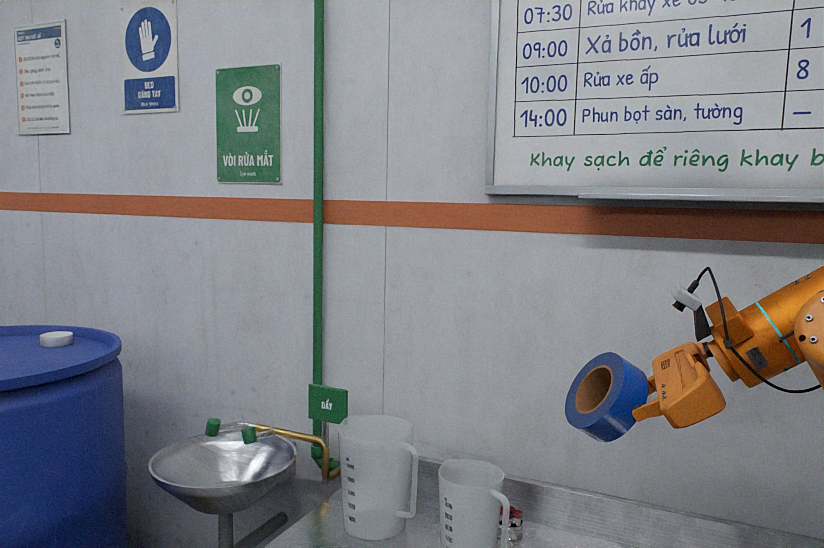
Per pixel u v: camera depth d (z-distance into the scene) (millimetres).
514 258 1294
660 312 1186
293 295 1534
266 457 1500
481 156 1302
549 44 1208
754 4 1062
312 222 1490
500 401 1336
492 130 1267
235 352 1628
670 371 940
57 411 1279
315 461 1518
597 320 1236
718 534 1115
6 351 1495
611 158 1181
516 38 1233
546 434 1301
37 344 1570
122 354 1803
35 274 1928
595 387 1032
